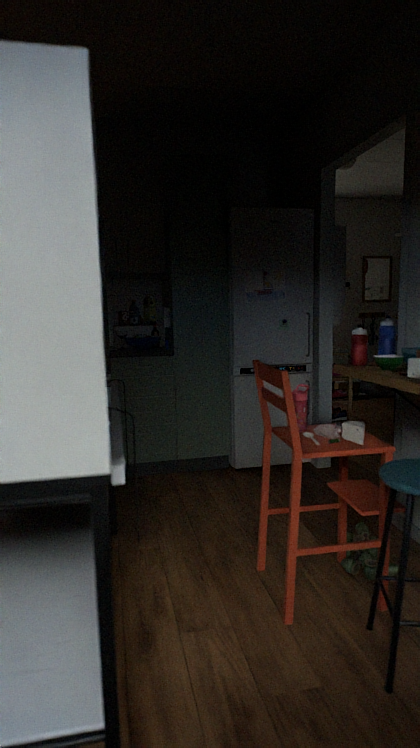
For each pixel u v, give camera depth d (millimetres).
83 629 1415
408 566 2140
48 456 966
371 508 1821
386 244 6386
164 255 3387
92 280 936
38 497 996
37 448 959
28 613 1496
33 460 961
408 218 2304
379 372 1829
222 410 3381
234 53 2643
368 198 6233
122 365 3185
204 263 3212
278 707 1397
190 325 3249
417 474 1484
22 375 934
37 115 877
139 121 3541
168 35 2458
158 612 1850
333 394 3627
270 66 2793
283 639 1684
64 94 881
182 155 3086
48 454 965
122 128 3522
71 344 945
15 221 894
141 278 3692
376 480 3210
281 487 3119
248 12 2281
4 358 923
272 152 3789
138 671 1548
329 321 3340
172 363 3258
